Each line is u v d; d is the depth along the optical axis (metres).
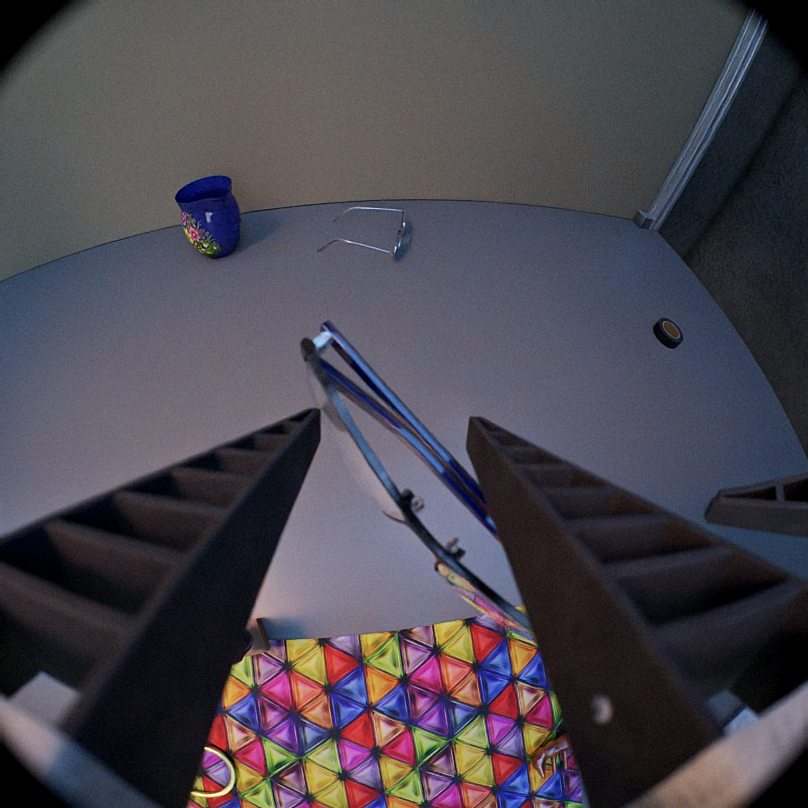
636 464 0.425
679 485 0.415
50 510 0.304
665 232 0.918
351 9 0.335
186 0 0.250
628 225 0.777
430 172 0.630
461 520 0.370
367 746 0.244
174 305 0.479
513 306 0.543
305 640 0.292
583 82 0.474
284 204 0.624
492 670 0.292
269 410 0.410
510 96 0.502
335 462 0.388
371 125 0.523
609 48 0.405
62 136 0.337
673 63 0.410
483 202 0.709
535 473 0.075
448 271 0.568
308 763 0.228
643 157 0.628
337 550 0.341
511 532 0.070
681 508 0.397
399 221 0.631
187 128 0.432
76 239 0.512
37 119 0.286
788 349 0.701
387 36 0.385
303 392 0.427
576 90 0.490
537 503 0.059
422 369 0.462
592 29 0.375
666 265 0.705
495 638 0.309
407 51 0.412
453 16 0.364
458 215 0.666
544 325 0.530
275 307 0.492
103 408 0.382
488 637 0.309
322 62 0.404
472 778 0.231
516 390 0.462
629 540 0.052
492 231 0.649
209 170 0.514
